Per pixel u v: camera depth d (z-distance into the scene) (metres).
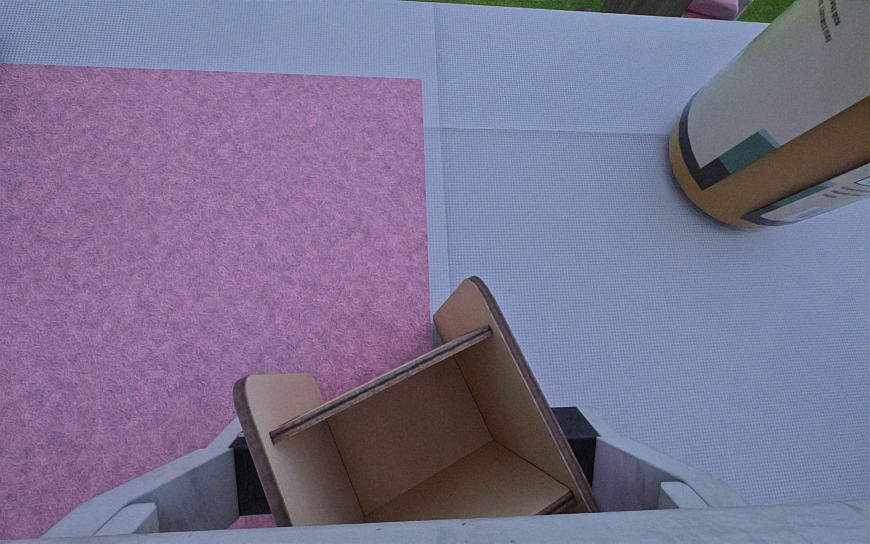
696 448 0.141
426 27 0.174
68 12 0.156
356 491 0.113
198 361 0.126
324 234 0.141
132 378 0.123
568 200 0.161
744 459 0.142
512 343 0.074
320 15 0.169
